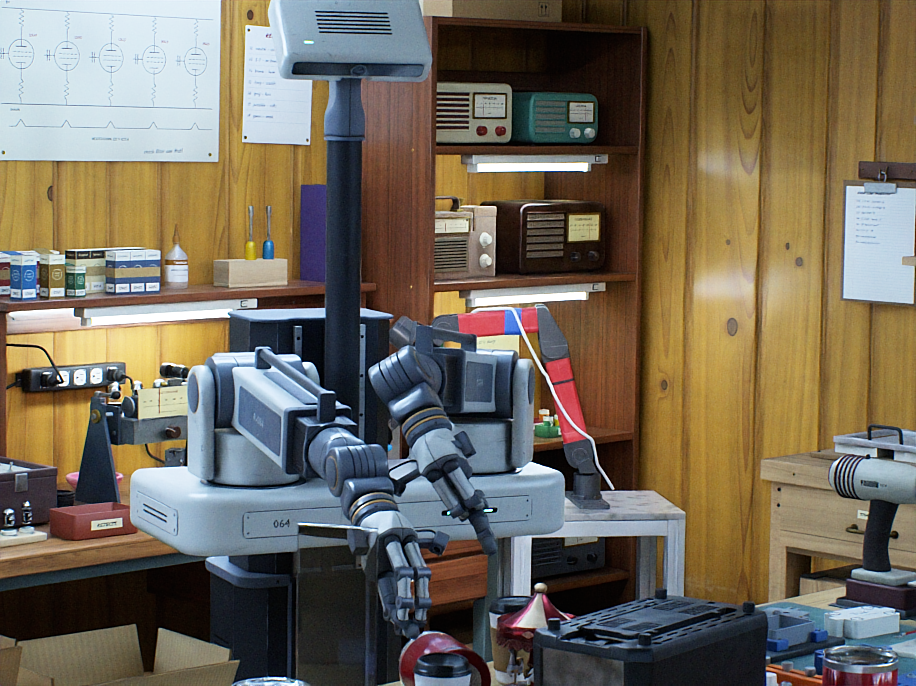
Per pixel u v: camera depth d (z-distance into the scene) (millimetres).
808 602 3594
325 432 3040
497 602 3045
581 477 5487
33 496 4801
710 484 6116
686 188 6124
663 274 6192
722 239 6046
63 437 5408
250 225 5594
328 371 3523
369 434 3630
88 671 2590
